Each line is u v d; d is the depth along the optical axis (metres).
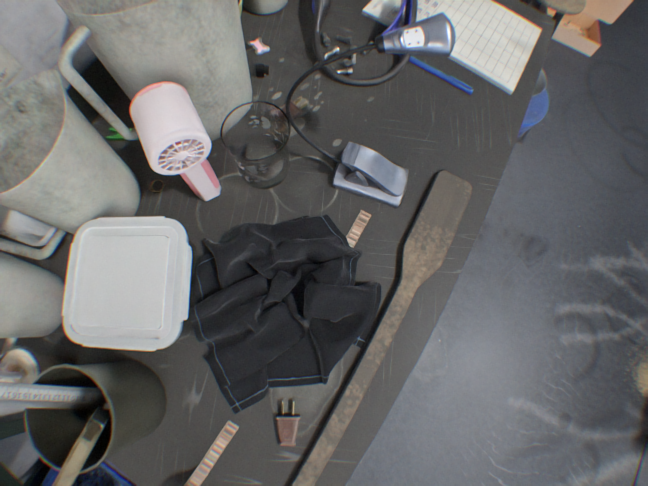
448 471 1.076
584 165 1.428
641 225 1.351
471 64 0.537
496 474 1.068
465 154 0.496
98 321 0.352
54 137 0.390
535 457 1.082
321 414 0.395
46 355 0.355
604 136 1.481
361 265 0.447
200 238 0.453
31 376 0.317
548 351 1.195
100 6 0.352
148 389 0.358
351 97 0.519
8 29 0.316
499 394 1.152
